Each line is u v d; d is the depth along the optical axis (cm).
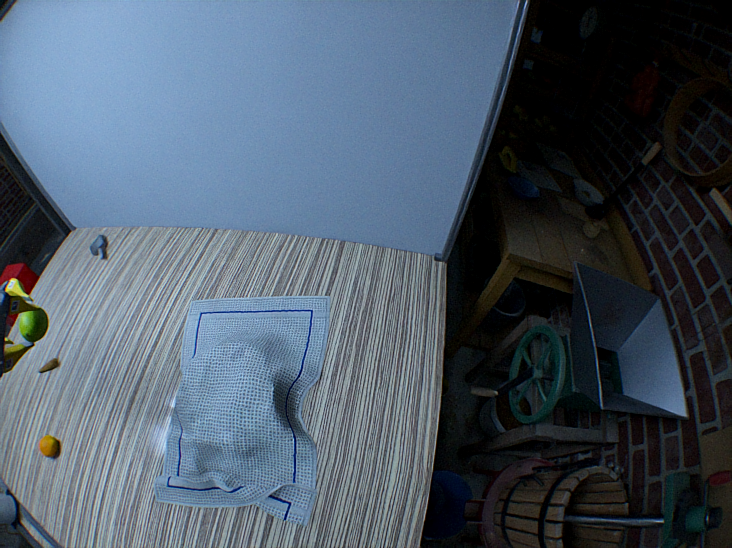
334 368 67.5
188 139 59.8
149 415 61.2
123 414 60.9
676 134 40.4
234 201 78.9
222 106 51.3
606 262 76.3
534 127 117.6
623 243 78.7
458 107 44.1
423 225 74.3
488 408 123.7
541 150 111.3
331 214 77.9
